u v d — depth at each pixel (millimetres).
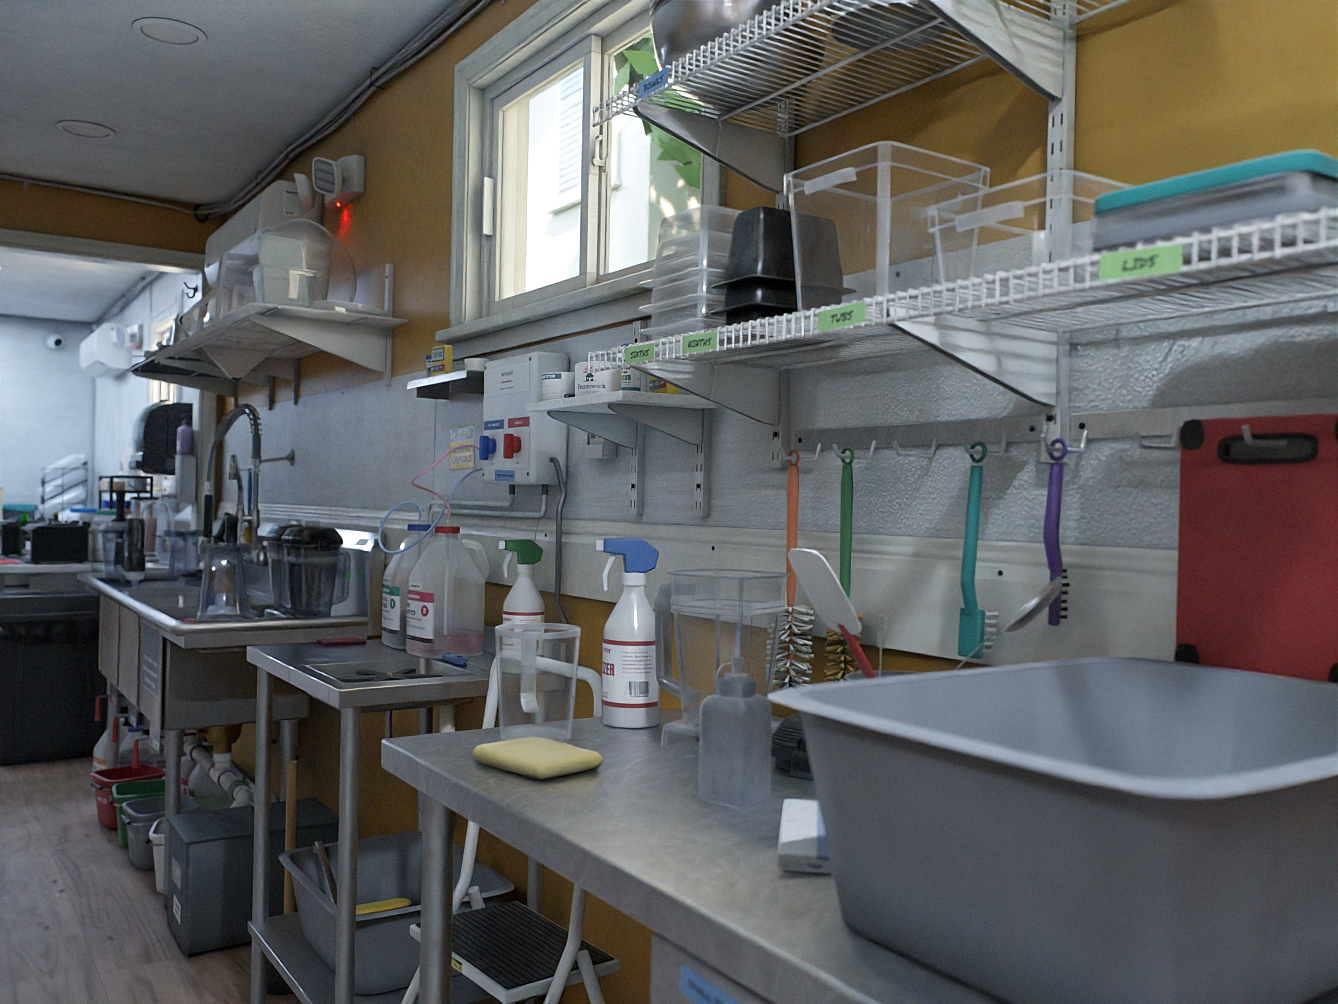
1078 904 676
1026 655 1352
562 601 2354
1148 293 1086
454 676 2232
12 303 7626
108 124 3850
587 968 1770
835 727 837
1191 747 1087
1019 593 1362
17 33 3095
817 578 1151
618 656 1607
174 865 3053
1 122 3853
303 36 3075
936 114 1512
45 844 3855
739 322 1466
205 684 3286
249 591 4222
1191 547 1152
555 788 1267
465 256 2794
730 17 1491
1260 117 1146
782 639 1628
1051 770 656
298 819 3129
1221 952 672
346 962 2084
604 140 2408
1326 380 1086
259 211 3689
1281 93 1129
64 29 3062
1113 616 1255
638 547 1634
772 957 822
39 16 2981
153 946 3011
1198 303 1151
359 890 2644
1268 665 1084
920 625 1494
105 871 3595
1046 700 1076
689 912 909
